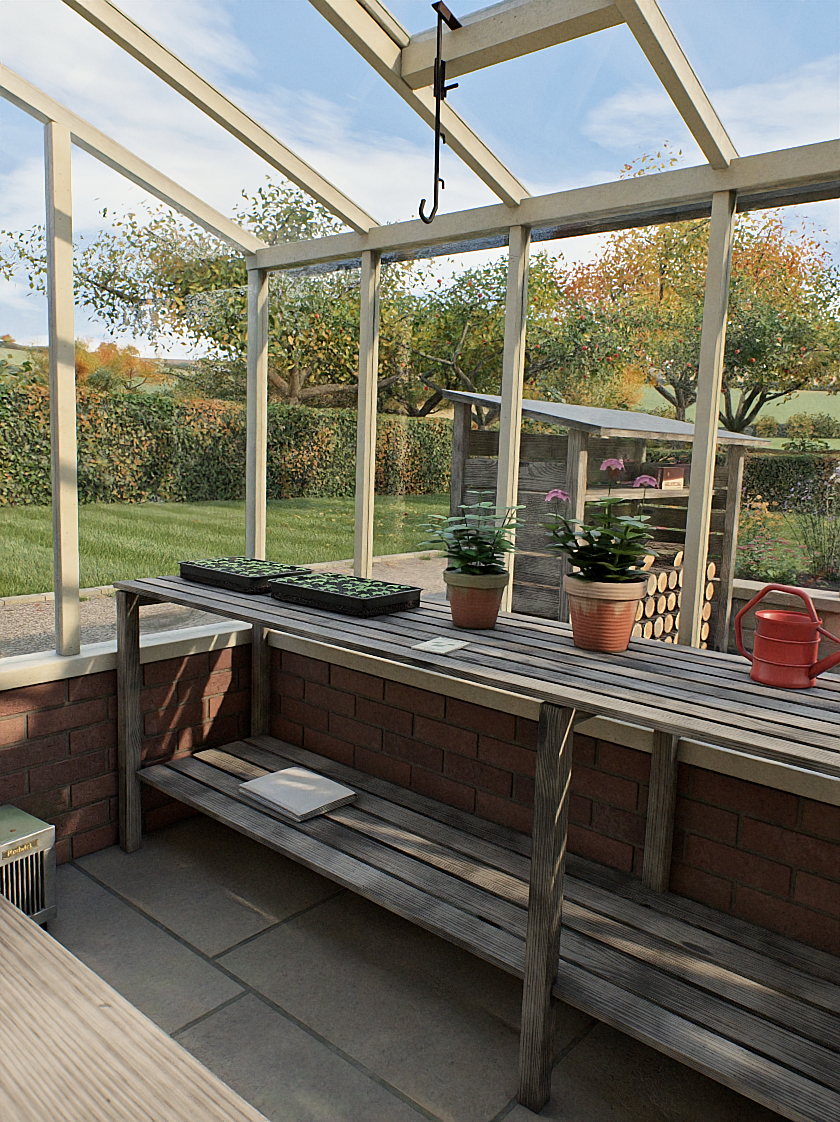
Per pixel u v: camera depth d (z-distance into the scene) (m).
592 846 1.972
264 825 2.066
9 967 0.540
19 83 2.039
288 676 2.646
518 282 2.018
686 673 1.560
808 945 1.672
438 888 1.804
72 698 2.271
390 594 1.981
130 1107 0.431
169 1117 0.426
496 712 2.124
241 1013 1.738
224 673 2.650
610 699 1.379
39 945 0.564
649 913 1.736
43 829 1.953
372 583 2.185
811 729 1.266
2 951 0.556
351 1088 1.547
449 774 2.242
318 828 2.063
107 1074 0.453
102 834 2.388
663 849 1.808
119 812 2.388
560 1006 1.798
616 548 1.681
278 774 2.318
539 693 1.421
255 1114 0.430
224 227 2.524
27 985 0.523
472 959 1.951
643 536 1.665
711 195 1.716
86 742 2.317
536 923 1.467
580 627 1.706
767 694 1.442
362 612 1.930
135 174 2.292
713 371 1.729
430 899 1.758
